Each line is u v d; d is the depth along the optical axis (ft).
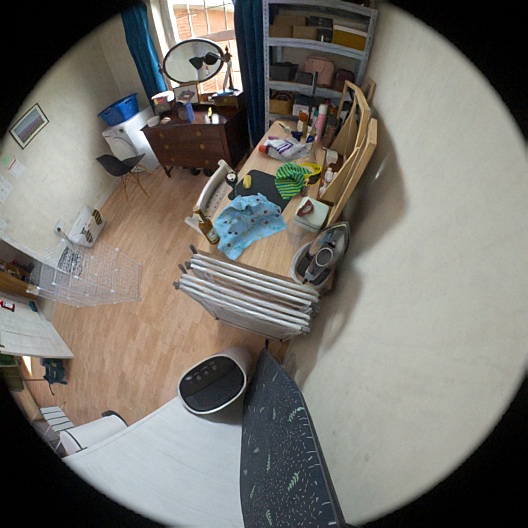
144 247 5.149
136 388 3.439
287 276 2.161
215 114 3.839
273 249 2.300
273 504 0.292
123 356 3.793
